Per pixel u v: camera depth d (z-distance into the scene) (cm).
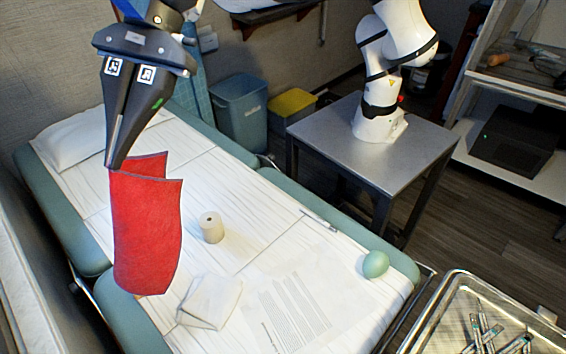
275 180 100.3
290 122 240.6
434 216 188.9
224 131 212.0
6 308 42.0
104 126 111.8
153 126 123.4
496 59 155.9
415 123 116.0
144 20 30.9
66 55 127.4
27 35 115.5
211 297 70.0
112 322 68.9
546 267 162.9
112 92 32.9
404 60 84.3
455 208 193.2
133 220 37.3
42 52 121.2
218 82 203.8
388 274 75.2
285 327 66.6
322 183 211.1
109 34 32.9
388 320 68.3
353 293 71.9
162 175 40.3
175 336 65.6
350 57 308.7
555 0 168.2
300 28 235.5
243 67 213.1
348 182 211.4
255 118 207.9
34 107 128.2
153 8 31.0
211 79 198.5
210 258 79.2
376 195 94.9
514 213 189.7
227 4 40.6
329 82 302.7
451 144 106.5
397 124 110.8
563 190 171.8
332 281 74.1
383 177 94.9
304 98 249.7
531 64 161.4
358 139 109.2
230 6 40.8
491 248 171.8
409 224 146.3
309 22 239.5
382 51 88.3
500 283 156.8
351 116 120.1
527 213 189.5
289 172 128.8
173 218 43.4
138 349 64.2
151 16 31.1
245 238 83.6
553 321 56.5
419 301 150.7
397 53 84.4
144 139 117.1
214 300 69.4
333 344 64.0
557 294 152.2
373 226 103.2
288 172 129.5
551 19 173.2
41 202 95.6
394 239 177.1
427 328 52.3
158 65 32.8
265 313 68.8
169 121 125.9
